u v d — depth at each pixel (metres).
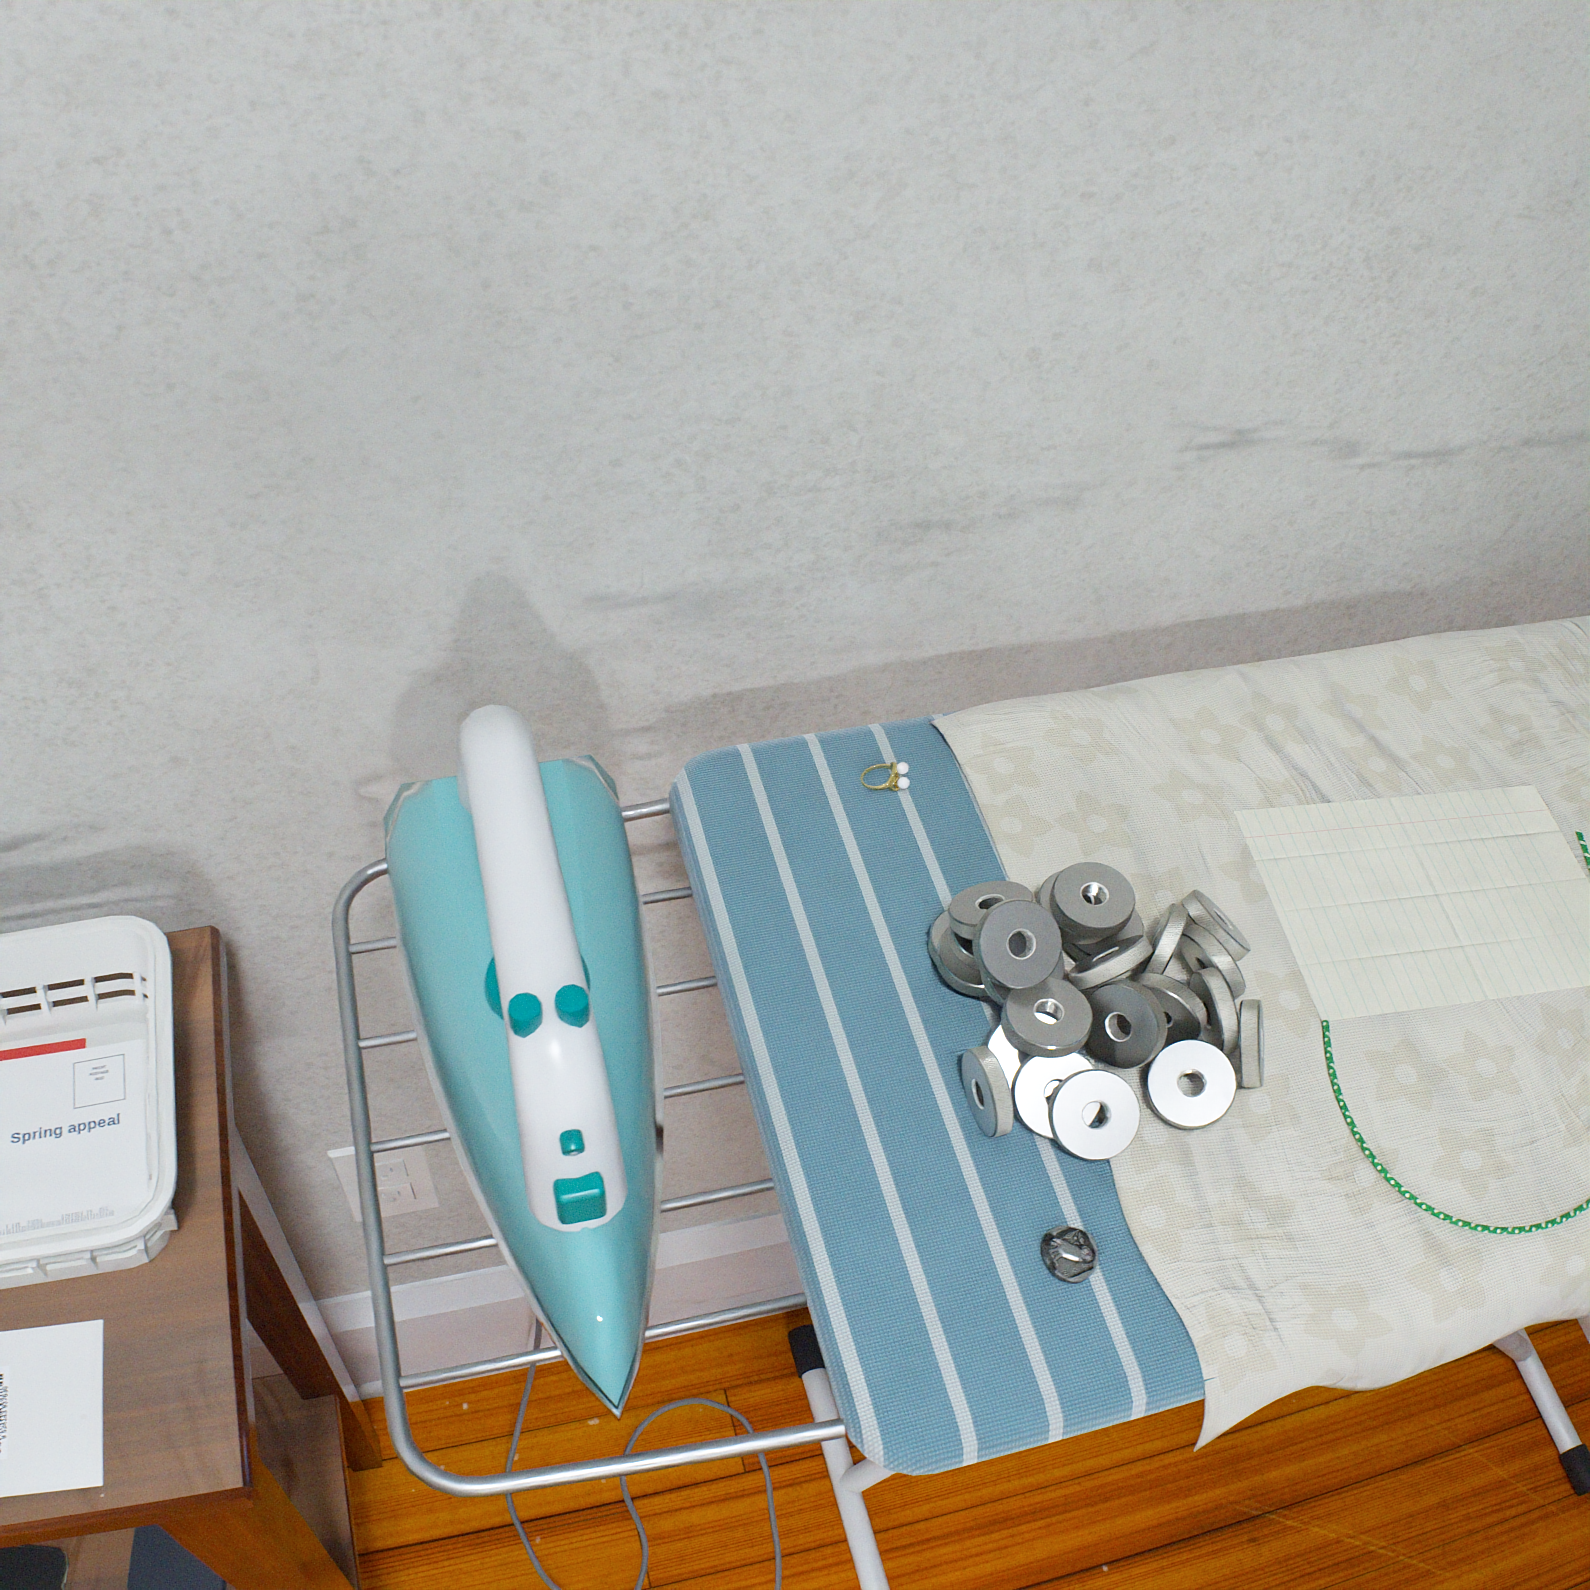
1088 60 0.599
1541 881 0.744
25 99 0.500
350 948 0.698
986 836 0.746
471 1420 1.411
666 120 0.576
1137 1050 0.639
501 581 0.733
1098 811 0.758
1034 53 0.591
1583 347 0.795
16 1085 0.745
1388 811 0.769
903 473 0.747
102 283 0.563
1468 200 0.699
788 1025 0.670
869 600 0.808
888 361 0.693
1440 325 0.758
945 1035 0.672
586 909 0.627
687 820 0.746
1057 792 0.764
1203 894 0.696
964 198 0.637
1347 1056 0.672
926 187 0.628
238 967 0.905
